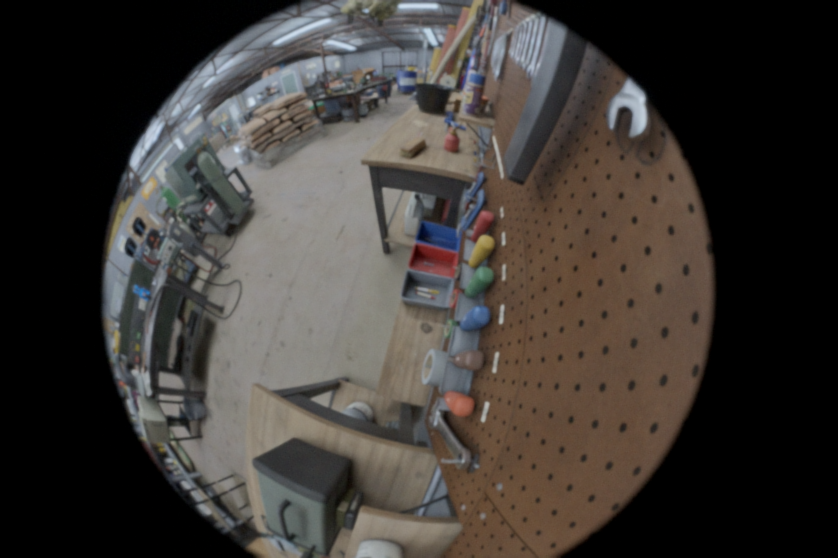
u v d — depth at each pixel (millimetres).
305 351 1312
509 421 156
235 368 1193
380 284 1530
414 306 1000
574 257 127
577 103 70
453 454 210
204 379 1079
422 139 782
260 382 1179
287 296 1476
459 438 262
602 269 90
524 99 201
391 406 1002
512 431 142
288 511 129
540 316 170
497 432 167
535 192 210
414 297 1016
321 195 1943
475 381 298
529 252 220
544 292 171
